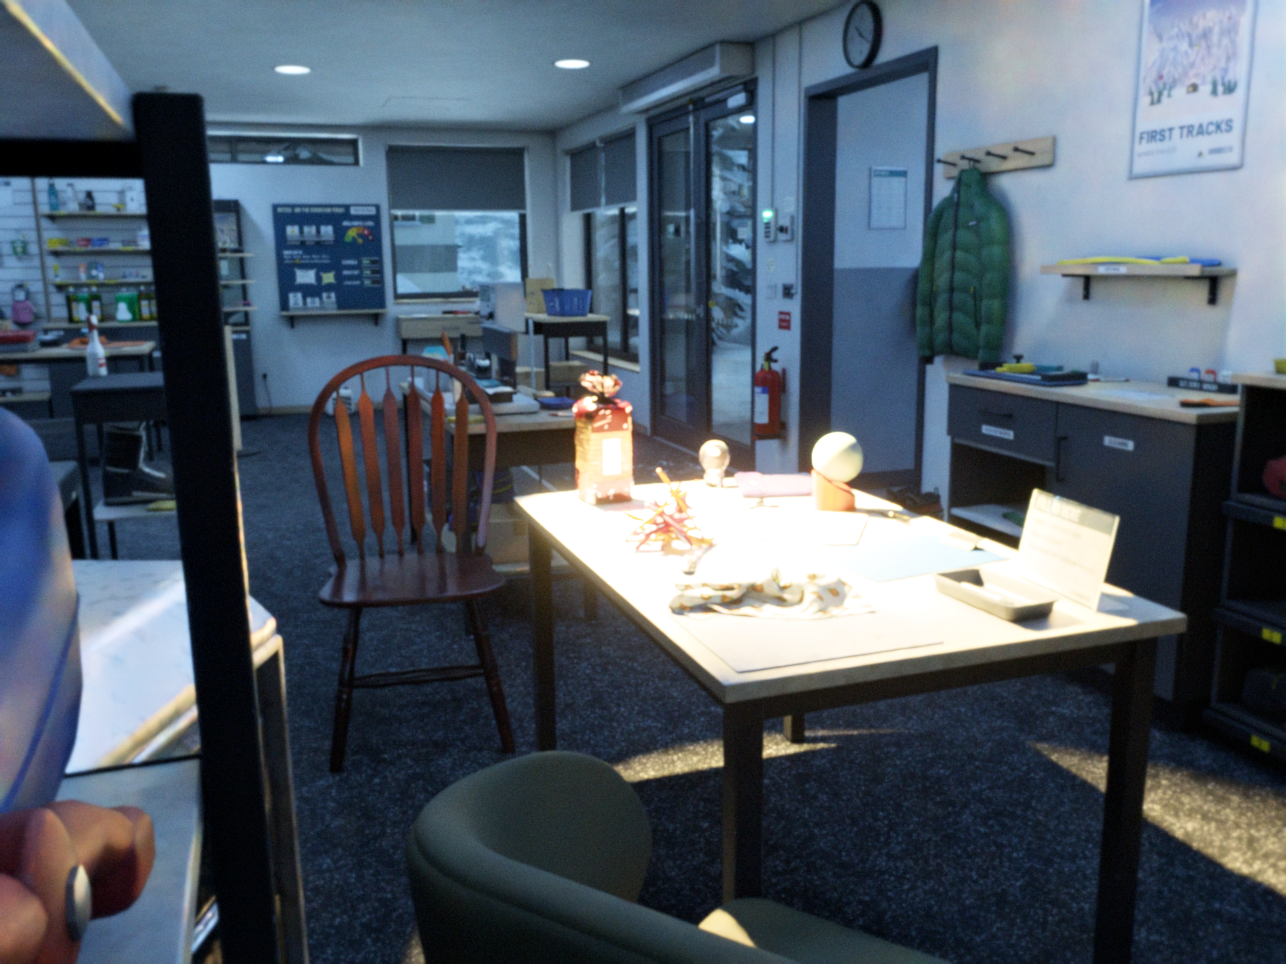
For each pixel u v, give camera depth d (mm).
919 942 2126
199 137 438
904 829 2546
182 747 1075
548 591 2679
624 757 2933
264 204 9396
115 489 4397
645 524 2245
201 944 1098
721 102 6645
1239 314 3227
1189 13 3309
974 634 1664
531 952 809
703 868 2394
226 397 459
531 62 6605
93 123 384
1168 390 3300
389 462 3219
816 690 1575
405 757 2949
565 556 2393
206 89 7466
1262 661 2979
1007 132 4140
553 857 1106
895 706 3244
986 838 2503
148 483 4435
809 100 5553
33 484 404
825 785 2764
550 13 5307
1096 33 3674
